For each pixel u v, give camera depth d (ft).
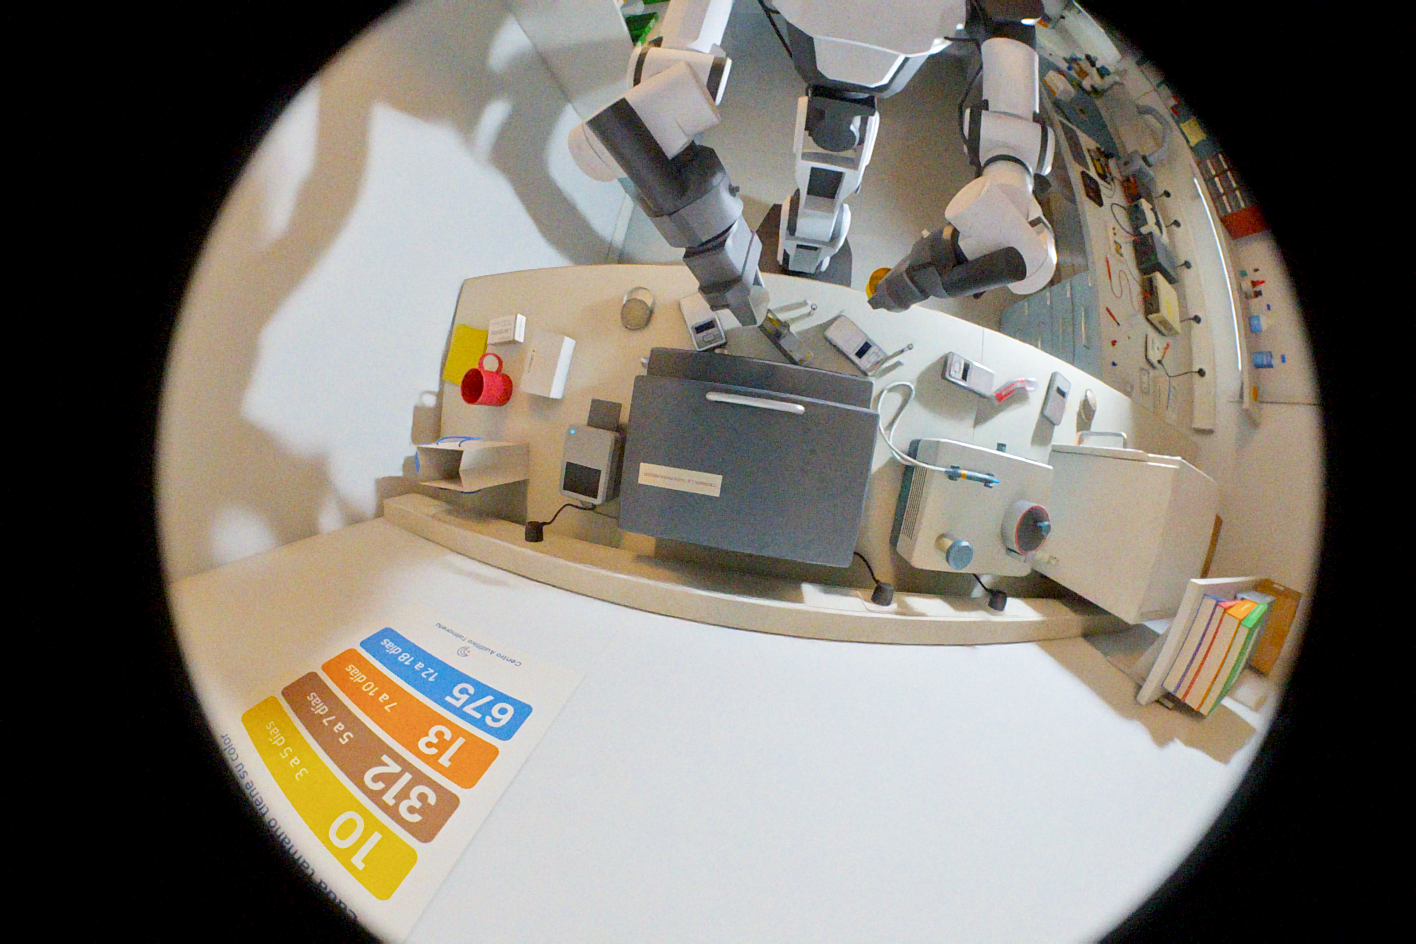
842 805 0.660
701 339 1.991
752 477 1.545
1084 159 1.749
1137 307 2.049
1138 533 1.081
